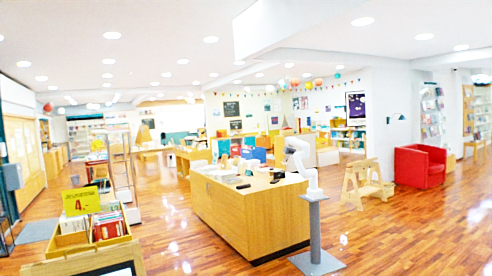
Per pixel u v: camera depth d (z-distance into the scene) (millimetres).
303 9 2250
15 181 4206
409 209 3697
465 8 1734
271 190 2698
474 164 5743
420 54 4499
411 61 5029
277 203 2744
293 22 2387
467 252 2378
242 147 8136
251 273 2557
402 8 2261
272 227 2733
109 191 2986
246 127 11026
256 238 2648
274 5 2594
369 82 4579
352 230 3268
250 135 10456
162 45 4277
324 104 10240
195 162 3968
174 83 8779
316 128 10580
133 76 6820
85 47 3888
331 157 7091
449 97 6267
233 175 3151
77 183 7228
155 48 4413
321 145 10127
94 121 13110
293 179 2971
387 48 3961
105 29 3255
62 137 12690
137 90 8867
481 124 7839
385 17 2515
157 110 14825
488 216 3047
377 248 2764
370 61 4500
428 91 5142
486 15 1822
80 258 1166
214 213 3342
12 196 4407
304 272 2472
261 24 2835
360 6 1780
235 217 2785
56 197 5942
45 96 7589
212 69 6810
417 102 5114
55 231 1808
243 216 2612
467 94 6250
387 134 4848
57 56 4141
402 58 4873
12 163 4289
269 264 2691
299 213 2895
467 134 6491
